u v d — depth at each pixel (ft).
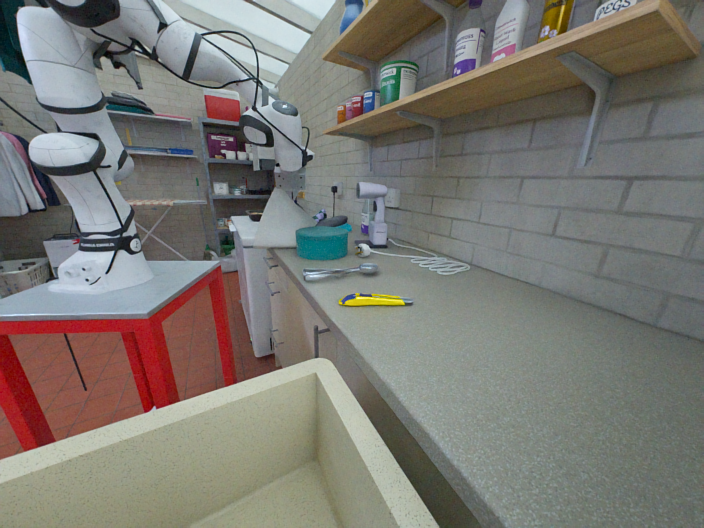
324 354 2.347
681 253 1.601
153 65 9.186
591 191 1.945
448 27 2.769
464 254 3.032
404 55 3.494
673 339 1.584
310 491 1.507
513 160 2.415
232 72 2.333
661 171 1.632
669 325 1.682
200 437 1.239
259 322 5.181
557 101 2.062
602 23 1.237
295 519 1.381
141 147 9.069
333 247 2.891
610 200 1.858
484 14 2.484
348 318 1.698
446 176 3.123
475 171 2.774
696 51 1.424
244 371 5.182
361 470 1.053
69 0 1.605
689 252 1.574
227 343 3.327
